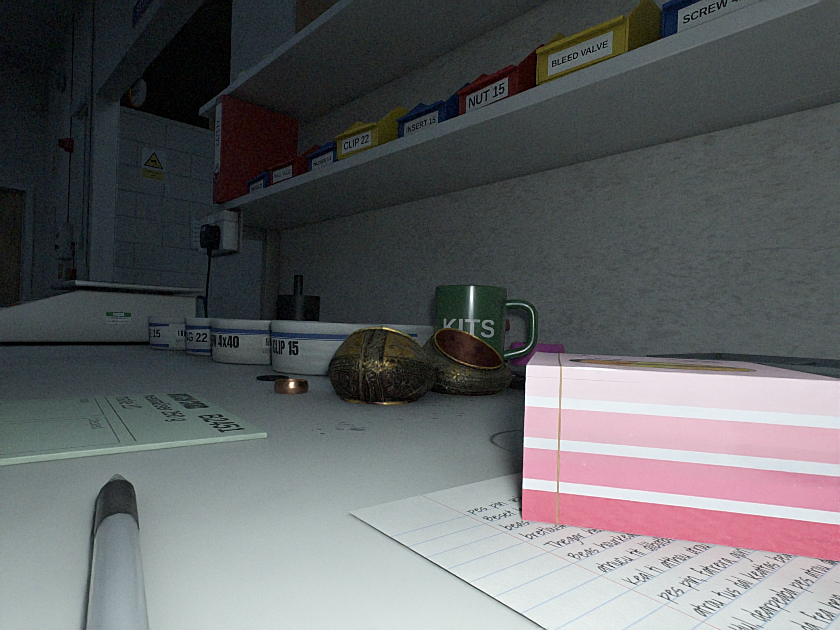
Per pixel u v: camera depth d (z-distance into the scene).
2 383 0.389
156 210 4.824
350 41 0.950
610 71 0.503
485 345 0.443
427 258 1.011
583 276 0.763
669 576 0.115
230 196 1.189
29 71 4.775
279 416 0.290
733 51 0.454
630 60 0.488
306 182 0.924
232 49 1.744
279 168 1.018
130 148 4.680
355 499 0.159
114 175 3.383
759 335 0.598
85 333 0.859
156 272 4.830
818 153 0.565
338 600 0.102
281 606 0.099
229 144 1.186
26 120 4.762
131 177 4.687
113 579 0.091
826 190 0.558
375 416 0.299
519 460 0.212
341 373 0.343
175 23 2.473
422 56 0.994
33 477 0.172
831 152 0.557
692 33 0.449
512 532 0.136
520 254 0.847
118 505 0.125
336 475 0.183
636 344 0.702
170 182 4.901
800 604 0.106
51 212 4.472
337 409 0.318
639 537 0.136
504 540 0.131
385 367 0.334
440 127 0.674
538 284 0.820
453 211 0.963
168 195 4.890
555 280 0.797
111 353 0.705
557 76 0.552
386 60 1.013
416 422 0.285
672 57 0.465
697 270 0.648
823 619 0.101
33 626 0.092
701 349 0.642
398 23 0.888
